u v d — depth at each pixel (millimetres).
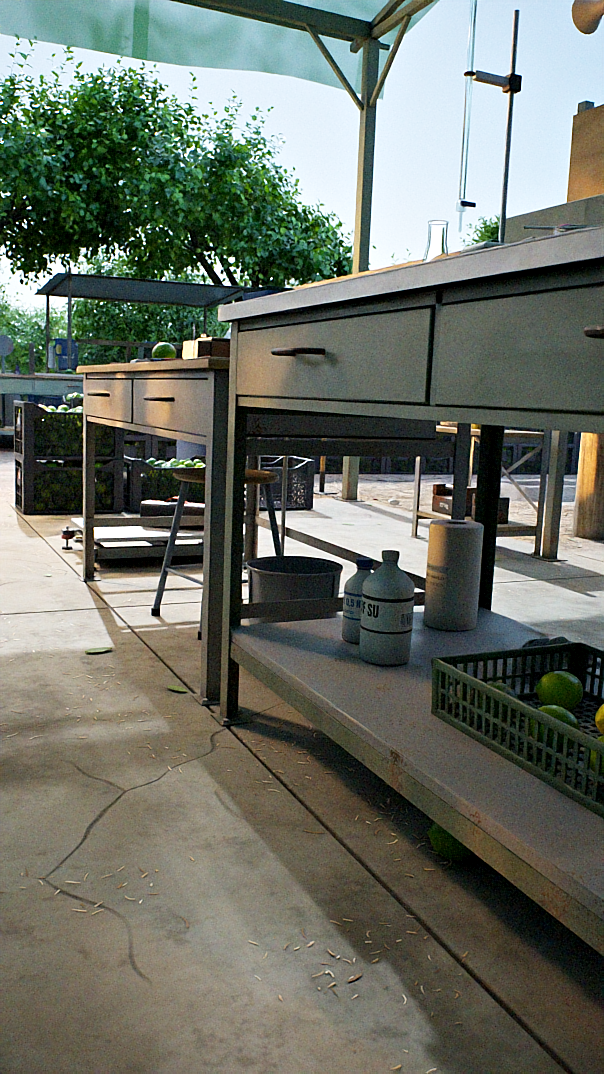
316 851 1332
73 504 4739
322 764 1650
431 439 2110
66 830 1362
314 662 1614
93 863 1270
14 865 1255
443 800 1124
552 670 1464
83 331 20696
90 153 13453
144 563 3485
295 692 1524
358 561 1742
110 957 1060
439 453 2113
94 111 13242
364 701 1417
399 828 1414
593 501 4566
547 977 1055
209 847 1330
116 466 4787
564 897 919
